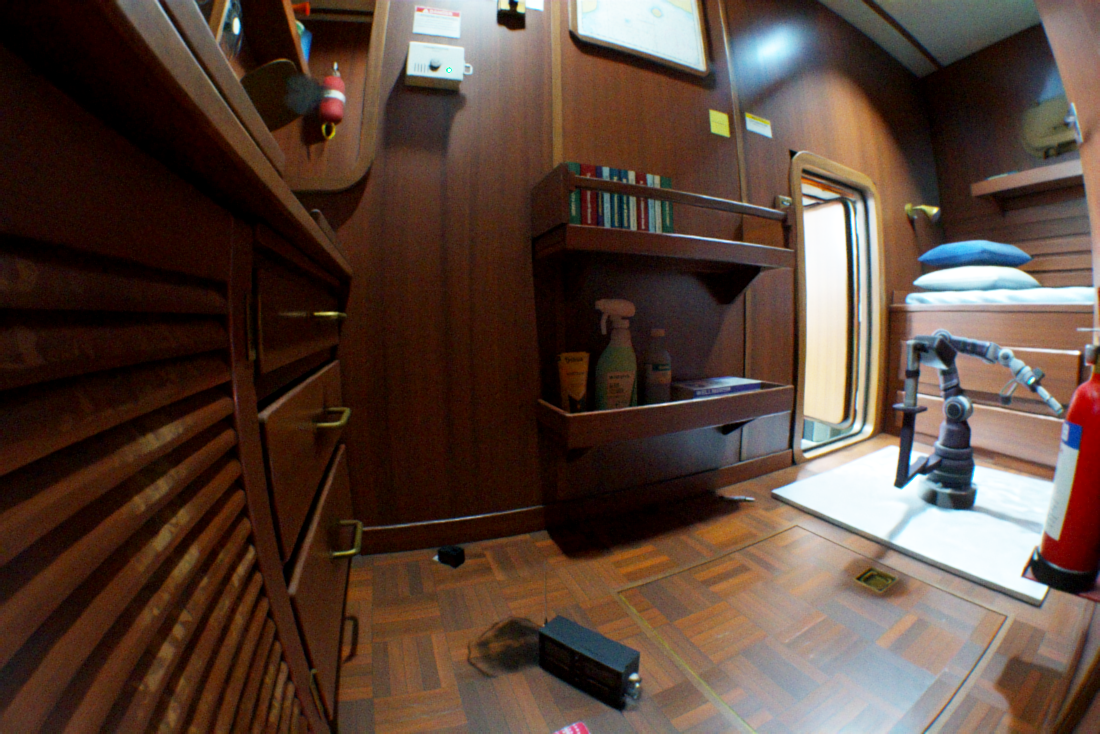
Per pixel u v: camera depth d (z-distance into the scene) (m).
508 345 0.929
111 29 0.067
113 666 0.079
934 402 1.284
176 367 0.176
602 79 0.990
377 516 0.835
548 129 0.943
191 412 0.186
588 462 1.013
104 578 0.094
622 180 0.869
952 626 0.449
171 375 0.168
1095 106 0.466
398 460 0.850
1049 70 0.986
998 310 1.029
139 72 0.090
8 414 0.064
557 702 0.458
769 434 1.250
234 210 0.262
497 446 0.928
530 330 0.946
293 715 0.235
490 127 0.893
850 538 0.797
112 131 0.103
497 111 0.896
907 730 0.304
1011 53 1.152
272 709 0.202
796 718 0.379
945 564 0.597
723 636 0.564
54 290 0.084
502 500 0.937
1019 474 0.901
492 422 0.922
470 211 0.886
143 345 0.139
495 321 0.917
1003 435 0.988
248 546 0.241
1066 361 0.777
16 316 0.072
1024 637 0.354
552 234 0.833
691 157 1.097
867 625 0.518
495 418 0.924
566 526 0.984
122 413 0.120
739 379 1.068
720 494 1.125
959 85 1.499
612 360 0.897
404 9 0.802
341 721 0.393
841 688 0.408
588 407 1.007
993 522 0.678
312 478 0.459
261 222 0.294
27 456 0.067
